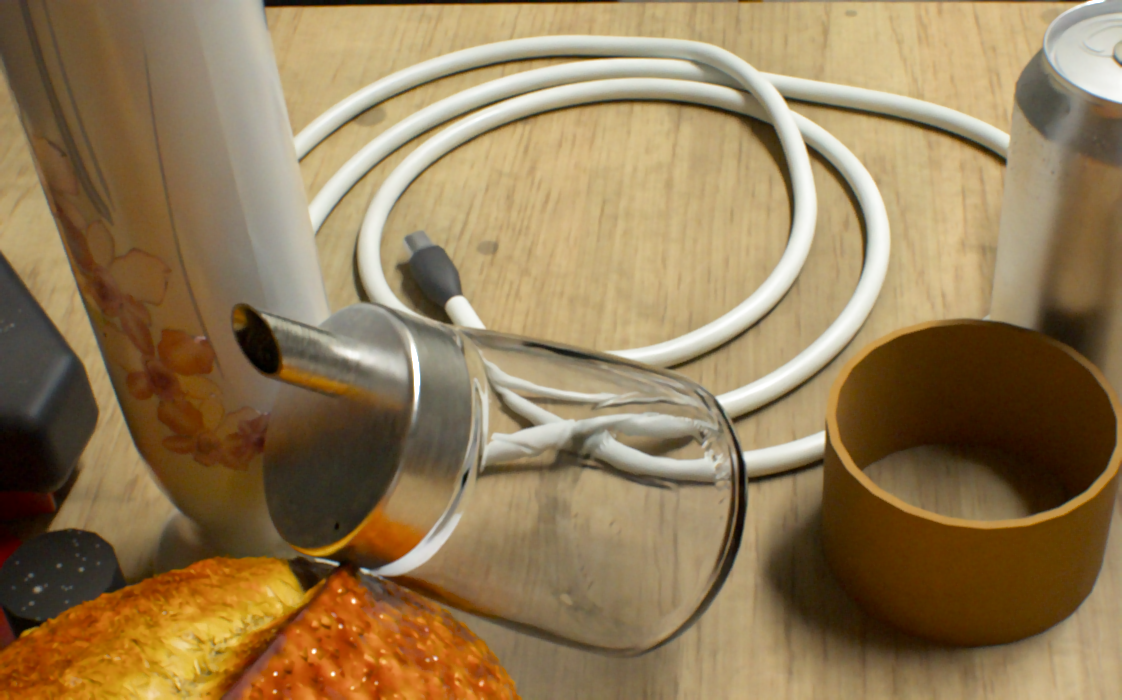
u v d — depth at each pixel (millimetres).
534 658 503
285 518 440
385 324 430
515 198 655
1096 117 474
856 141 668
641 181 658
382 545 423
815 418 564
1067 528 470
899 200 641
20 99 404
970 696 483
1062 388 518
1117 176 476
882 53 709
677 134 678
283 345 420
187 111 400
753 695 488
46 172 417
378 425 421
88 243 424
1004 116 674
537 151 676
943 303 599
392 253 637
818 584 515
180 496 482
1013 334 518
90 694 366
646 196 651
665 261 624
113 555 467
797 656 497
